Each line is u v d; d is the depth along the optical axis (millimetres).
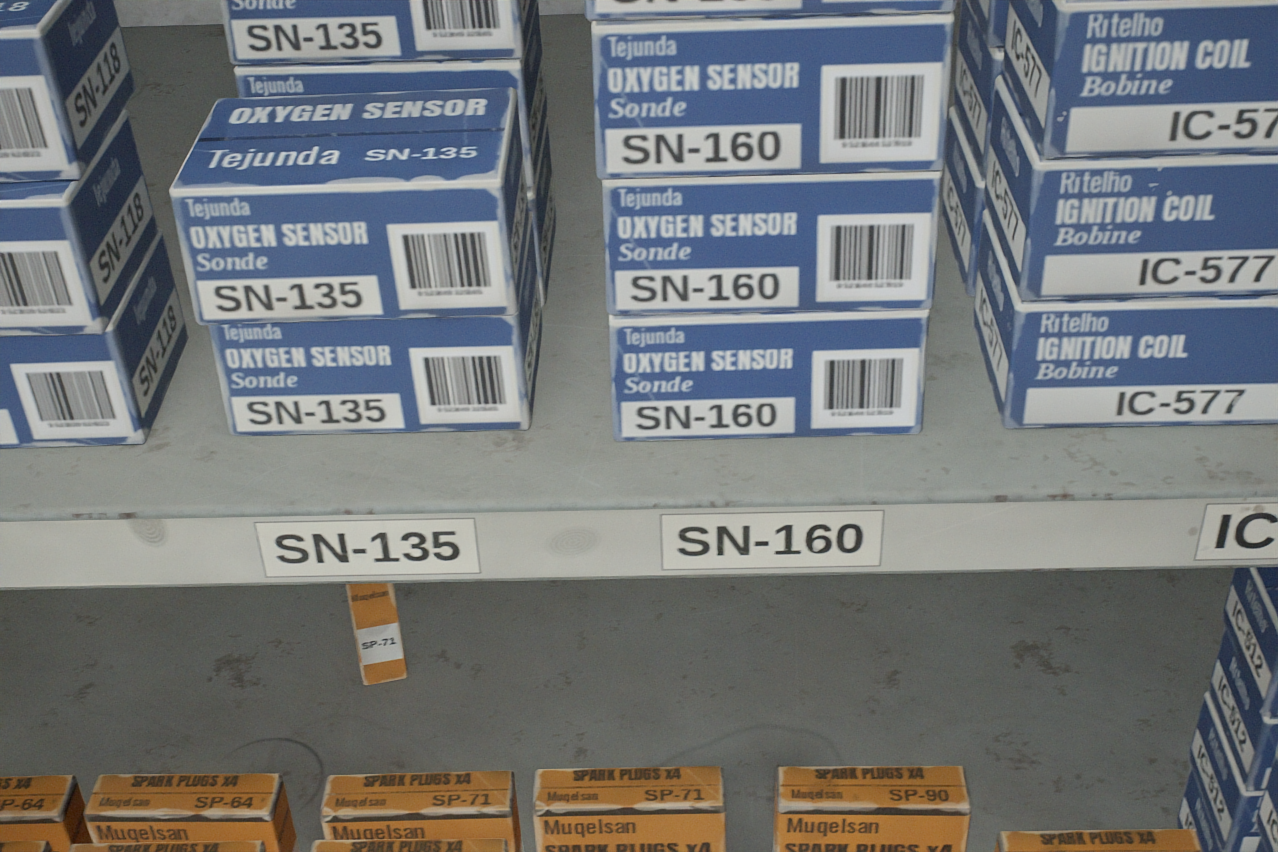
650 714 967
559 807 788
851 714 961
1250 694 766
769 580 1063
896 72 465
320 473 538
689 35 459
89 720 979
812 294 511
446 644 1023
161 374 574
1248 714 768
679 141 478
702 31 459
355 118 530
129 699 993
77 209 498
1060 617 1024
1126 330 521
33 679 1010
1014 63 522
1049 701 965
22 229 496
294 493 530
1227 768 796
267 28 560
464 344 533
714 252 503
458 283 512
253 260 507
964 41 612
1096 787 909
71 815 809
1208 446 533
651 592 1057
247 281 511
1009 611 1031
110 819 796
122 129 540
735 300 513
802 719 959
